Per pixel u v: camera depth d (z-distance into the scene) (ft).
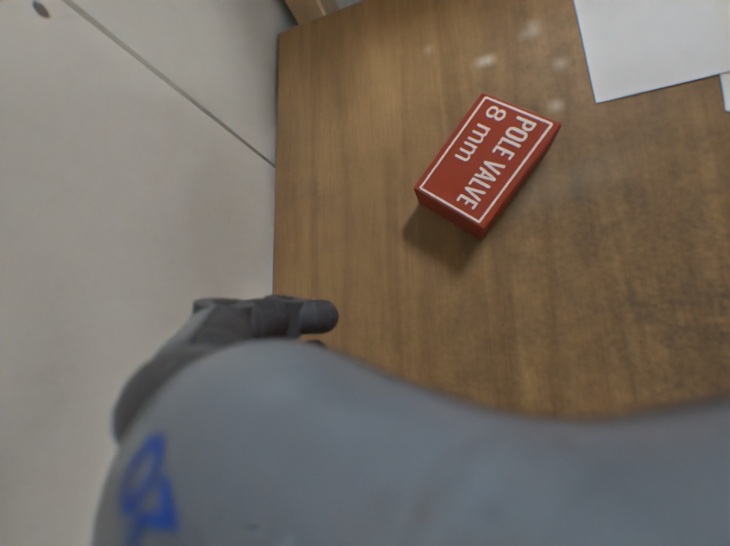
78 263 0.472
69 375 0.450
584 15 0.725
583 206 0.664
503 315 0.682
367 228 0.828
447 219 0.749
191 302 0.662
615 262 0.628
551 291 0.658
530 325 0.661
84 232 0.483
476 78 0.792
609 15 0.706
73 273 0.464
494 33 0.795
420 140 0.817
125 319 0.530
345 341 0.797
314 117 0.949
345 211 0.859
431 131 0.811
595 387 0.606
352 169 0.873
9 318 0.395
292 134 0.967
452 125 0.794
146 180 0.587
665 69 0.650
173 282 0.625
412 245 0.778
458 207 0.655
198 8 0.749
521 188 0.712
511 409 0.648
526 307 0.669
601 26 0.708
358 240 0.831
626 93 0.668
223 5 0.838
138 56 0.593
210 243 0.727
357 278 0.814
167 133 0.640
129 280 0.542
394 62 0.883
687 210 0.602
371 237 0.819
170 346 0.165
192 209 0.685
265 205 0.951
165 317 0.602
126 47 0.572
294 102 0.986
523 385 0.648
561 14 0.746
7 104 0.410
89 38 0.512
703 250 0.584
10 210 0.404
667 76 0.647
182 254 0.650
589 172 0.670
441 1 0.864
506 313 0.681
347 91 0.923
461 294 0.719
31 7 0.443
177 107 0.669
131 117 0.569
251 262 0.865
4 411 0.384
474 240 0.729
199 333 0.178
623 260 0.624
